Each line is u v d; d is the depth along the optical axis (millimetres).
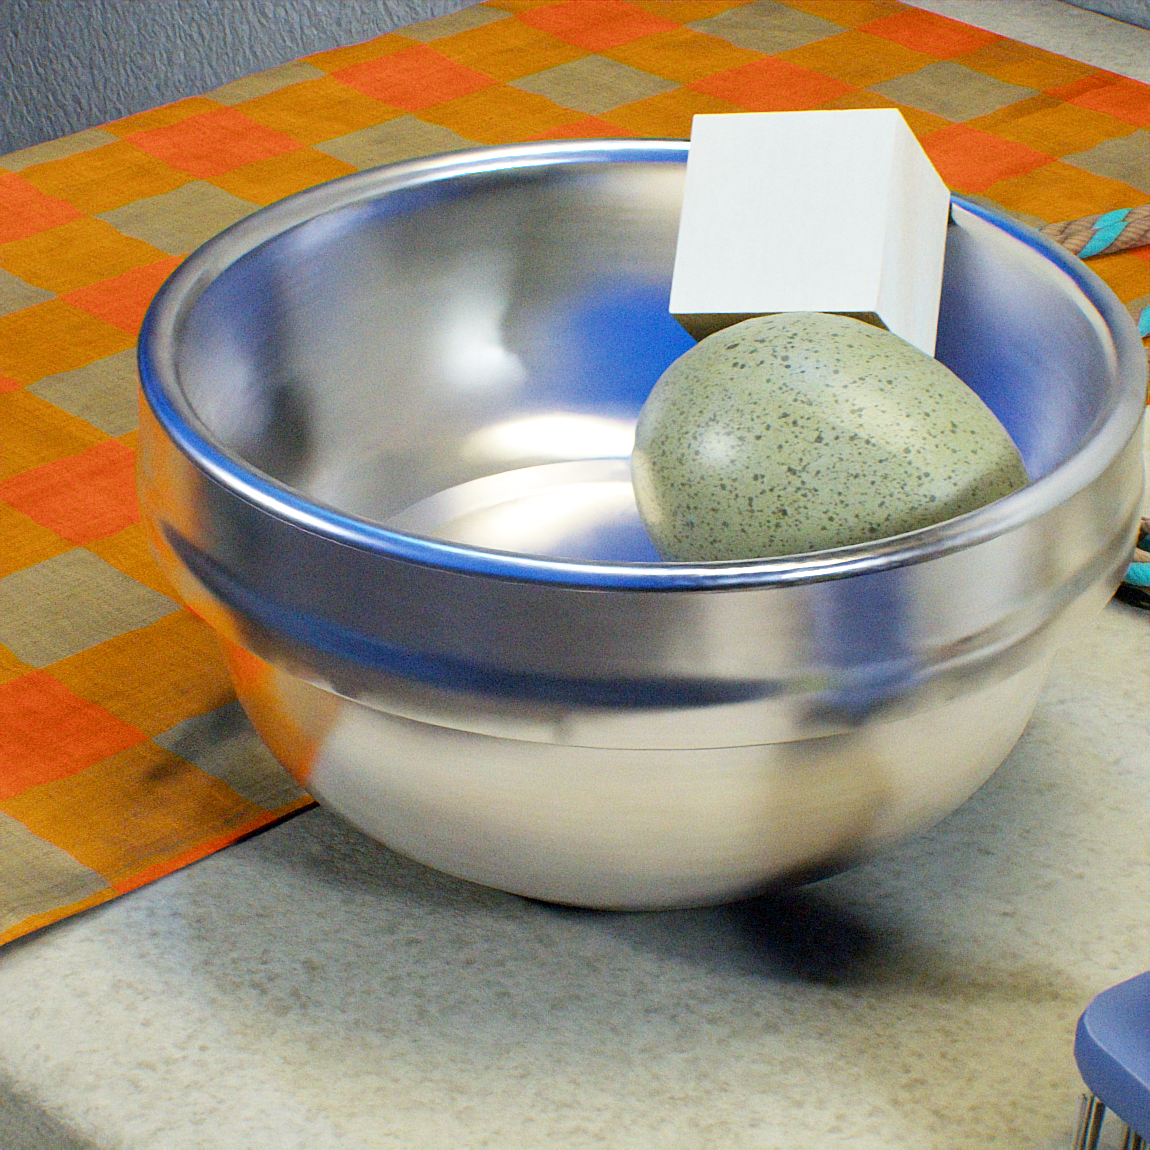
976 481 563
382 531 519
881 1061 555
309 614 533
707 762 537
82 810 619
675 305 606
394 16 1291
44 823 614
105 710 650
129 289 826
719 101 942
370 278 648
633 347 669
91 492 731
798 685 521
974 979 575
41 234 857
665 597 510
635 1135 537
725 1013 566
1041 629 544
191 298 597
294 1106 543
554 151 657
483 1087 548
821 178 603
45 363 789
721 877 556
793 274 599
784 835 552
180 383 567
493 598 514
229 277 613
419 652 524
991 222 630
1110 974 576
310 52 1340
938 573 523
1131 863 606
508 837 551
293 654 538
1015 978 575
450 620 519
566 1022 564
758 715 521
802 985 573
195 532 551
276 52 1357
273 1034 560
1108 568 559
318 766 568
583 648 515
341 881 601
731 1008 568
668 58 972
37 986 572
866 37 990
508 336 665
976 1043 559
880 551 516
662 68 965
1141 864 606
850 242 597
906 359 576
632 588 509
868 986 573
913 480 561
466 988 572
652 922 590
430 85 952
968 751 566
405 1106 544
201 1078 550
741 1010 567
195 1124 539
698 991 572
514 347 665
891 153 599
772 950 583
